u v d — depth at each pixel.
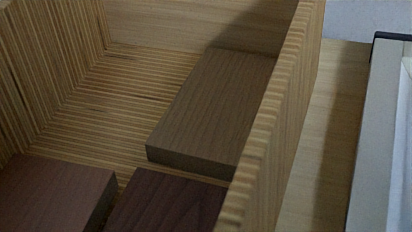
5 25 0.330
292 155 0.341
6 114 0.346
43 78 0.380
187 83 0.388
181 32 0.437
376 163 0.316
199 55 0.445
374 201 0.295
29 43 0.357
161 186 0.315
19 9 0.341
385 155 0.320
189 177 0.343
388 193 0.299
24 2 0.344
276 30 0.405
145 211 0.302
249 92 0.375
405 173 0.336
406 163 0.342
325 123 0.384
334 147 0.365
